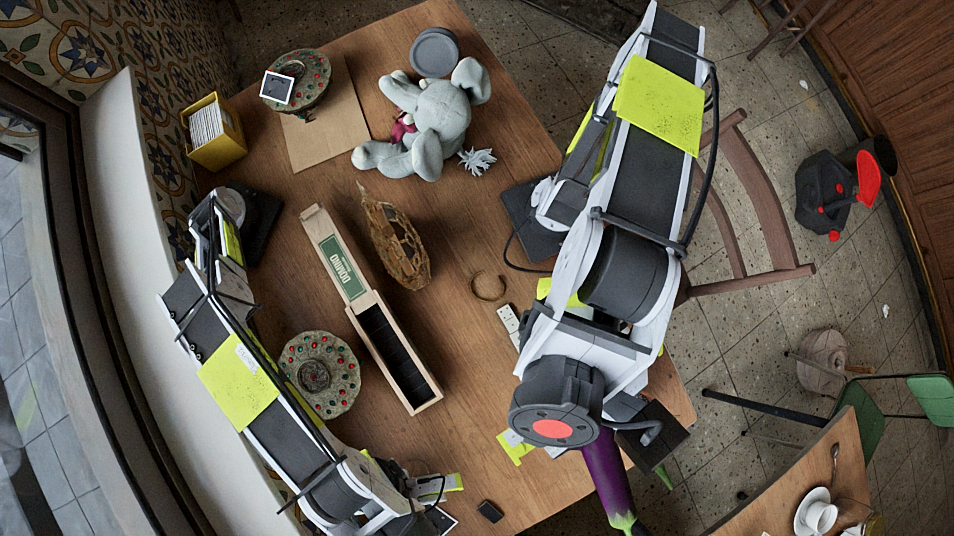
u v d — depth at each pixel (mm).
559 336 243
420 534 346
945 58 989
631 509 357
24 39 345
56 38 388
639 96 266
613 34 1532
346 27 1553
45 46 383
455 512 669
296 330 688
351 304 654
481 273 719
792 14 1298
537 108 1556
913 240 1452
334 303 698
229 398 321
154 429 474
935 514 1487
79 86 497
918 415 922
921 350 1593
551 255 715
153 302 504
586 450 397
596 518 1394
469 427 689
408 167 667
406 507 346
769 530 695
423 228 722
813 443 733
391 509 319
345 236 711
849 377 1532
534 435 260
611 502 364
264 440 322
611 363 247
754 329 1518
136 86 610
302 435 325
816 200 1442
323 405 590
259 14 1541
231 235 490
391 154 691
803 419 891
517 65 1574
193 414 491
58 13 379
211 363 323
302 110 670
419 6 775
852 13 1310
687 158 261
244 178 711
